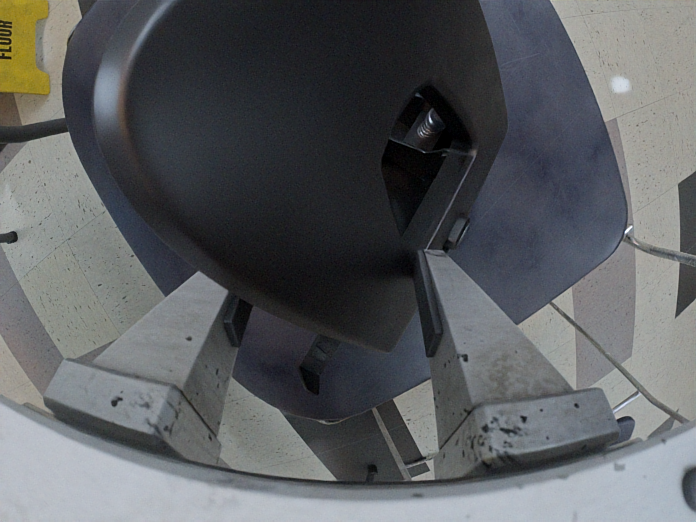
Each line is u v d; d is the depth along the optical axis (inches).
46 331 28.00
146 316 2.56
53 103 21.52
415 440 35.28
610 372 36.11
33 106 21.18
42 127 13.17
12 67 16.21
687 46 23.13
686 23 22.07
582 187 9.55
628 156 27.20
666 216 29.79
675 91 25.07
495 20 7.93
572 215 9.84
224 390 2.79
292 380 10.89
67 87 7.71
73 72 7.42
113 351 2.15
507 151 9.20
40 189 23.68
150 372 2.04
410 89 2.64
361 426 33.82
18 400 30.88
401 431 34.58
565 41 7.91
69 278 26.54
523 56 8.29
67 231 25.21
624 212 9.69
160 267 10.01
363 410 11.27
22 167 22.73
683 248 31.58
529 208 9.72
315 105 2.03
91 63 7.29
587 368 35.07
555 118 8.88
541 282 10.41
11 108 20.71
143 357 2.15
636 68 24.27
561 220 9.87
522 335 2.54
